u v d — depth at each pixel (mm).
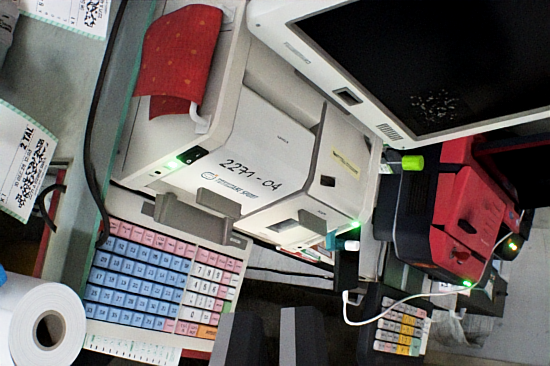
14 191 527
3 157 514
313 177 733
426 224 1098
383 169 1133
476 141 1152
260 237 838
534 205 1342
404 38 617
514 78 686
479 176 1124
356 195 818
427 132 820
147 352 805
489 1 556
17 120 524
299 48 630
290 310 144
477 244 1193
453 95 726
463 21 587
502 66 663
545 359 2726
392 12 577
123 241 731
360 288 1691
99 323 721
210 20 591
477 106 751
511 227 1327
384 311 1129
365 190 837
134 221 746
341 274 1062
